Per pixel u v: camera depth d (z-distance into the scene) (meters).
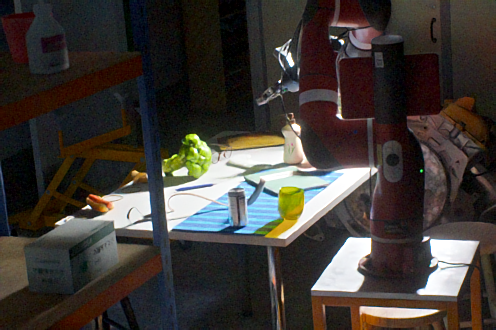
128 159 5.860
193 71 8.874
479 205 5.608
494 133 5.085
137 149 5.850
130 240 6.081
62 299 2.474
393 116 3.179
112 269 2.627
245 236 3.556
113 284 2.541
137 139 8.228
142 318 5.049
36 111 2.269
